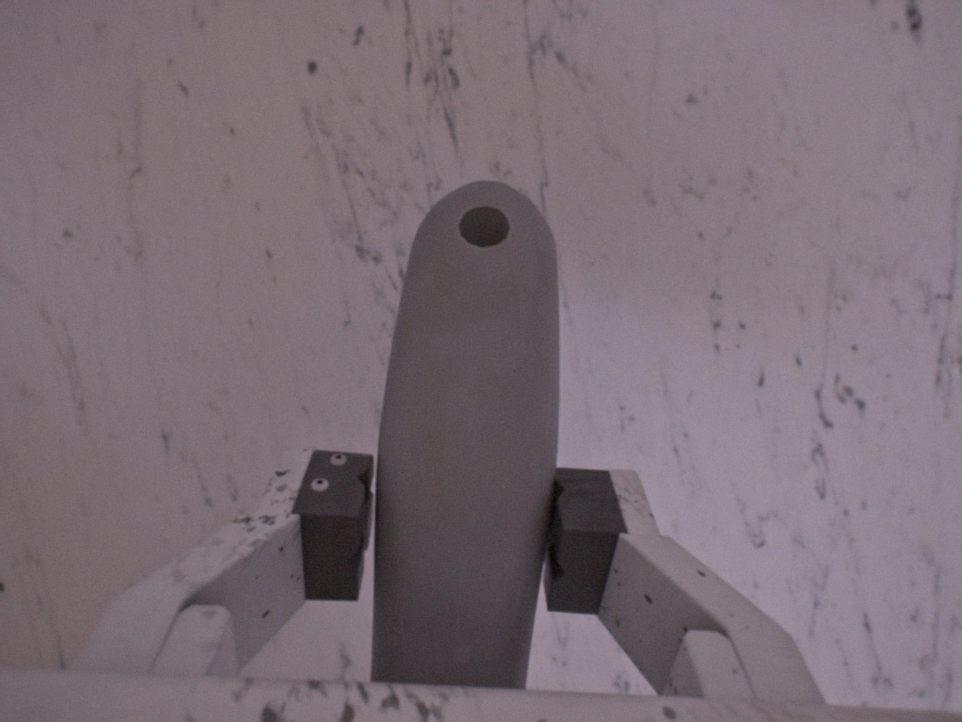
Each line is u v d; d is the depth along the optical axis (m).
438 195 0.169
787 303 0.164
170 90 0.171
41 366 0.187
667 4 0.156
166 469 0.188
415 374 0.101
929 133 0.155
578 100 0.162
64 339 0.185
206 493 0.188
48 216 0.180
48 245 0.181
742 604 0.080
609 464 0.175
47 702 0.054
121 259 0.180
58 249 0.181
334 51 0.165
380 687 0.059
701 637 0.075
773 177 0.160
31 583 0.199
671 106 0.160
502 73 0.162
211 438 0.185
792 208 0.160
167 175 0.175
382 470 0.099
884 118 0.155
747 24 0.155
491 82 0.163
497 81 0.163
